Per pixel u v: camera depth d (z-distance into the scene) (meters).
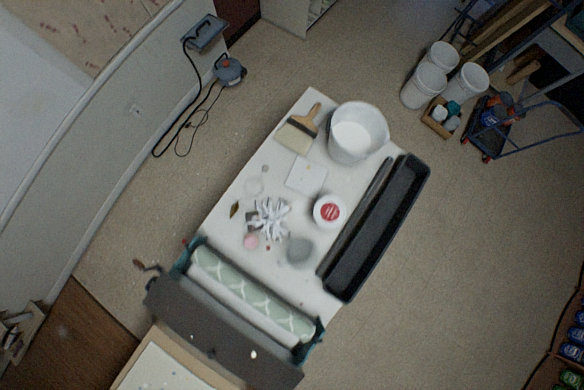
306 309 0.906
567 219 1.859
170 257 1.805
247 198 0.957
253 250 0.933
